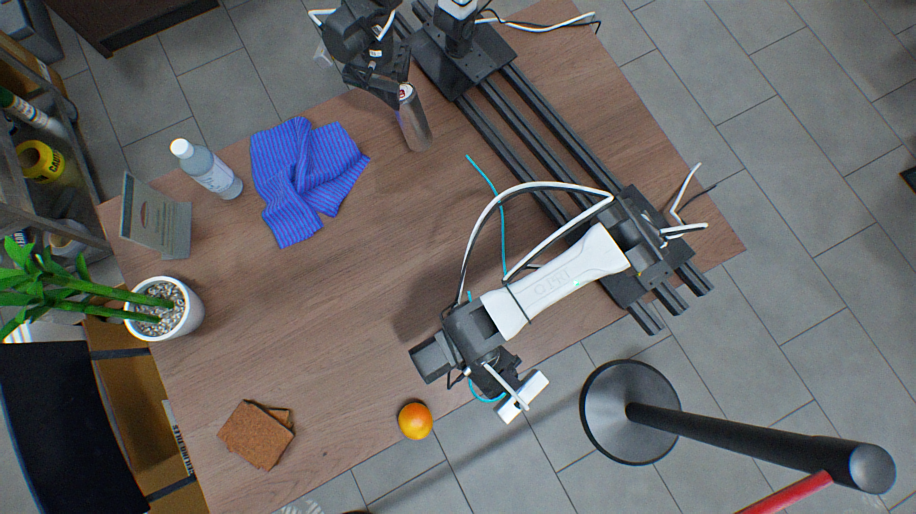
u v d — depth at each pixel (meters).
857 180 1.901
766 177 1.907
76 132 1.978
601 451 1.657
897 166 1.914
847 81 2.006
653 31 2.071
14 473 1.667
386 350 1.013
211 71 2.041
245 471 0.959
